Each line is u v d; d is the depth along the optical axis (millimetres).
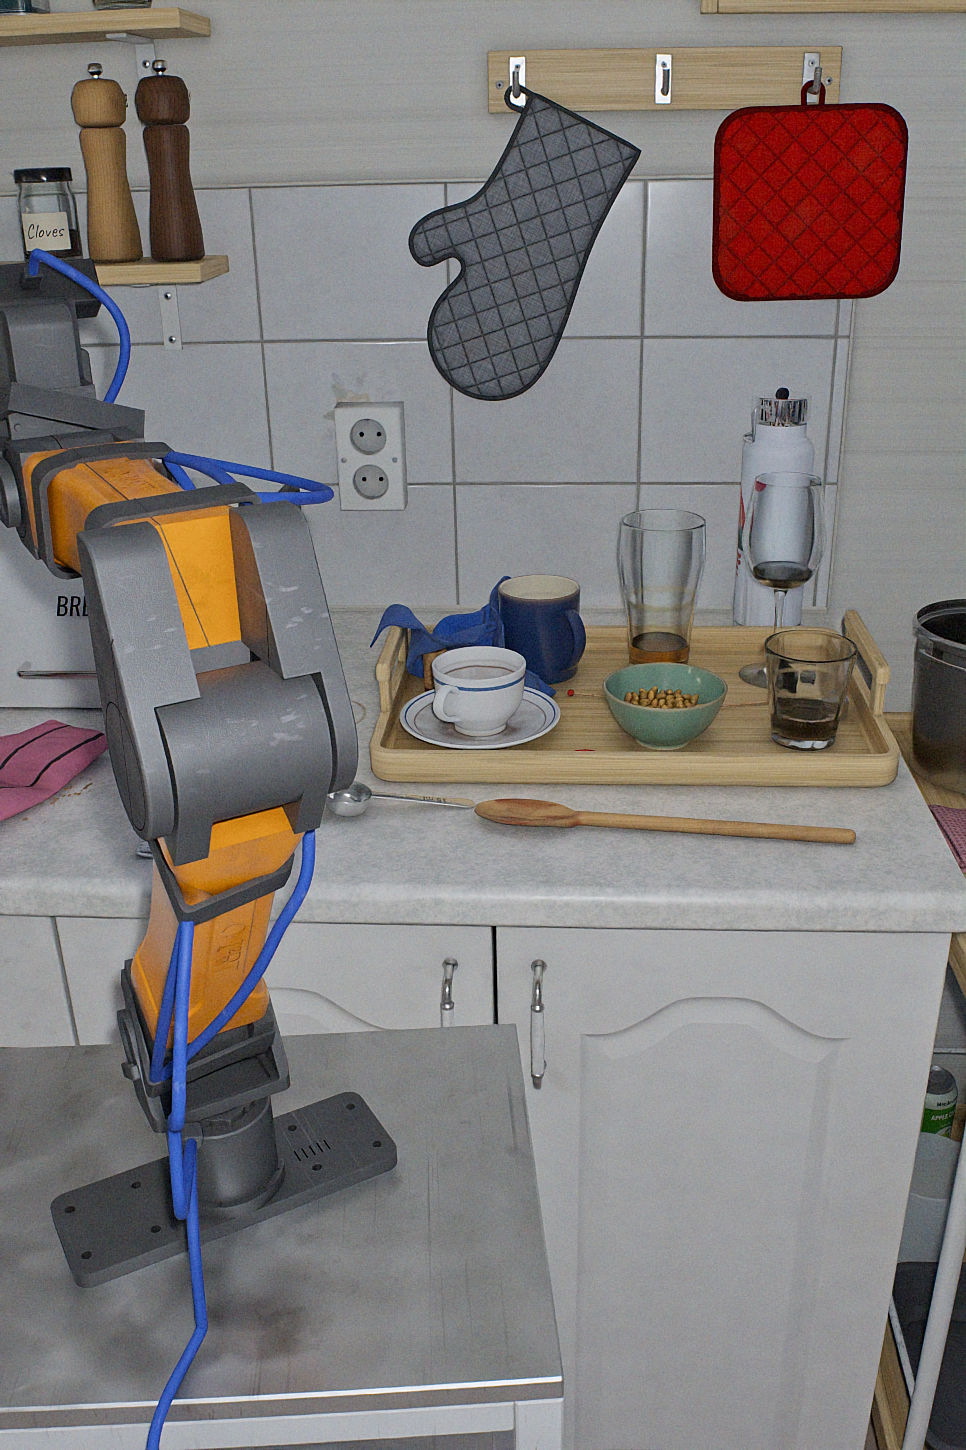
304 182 1330
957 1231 1082
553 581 1309
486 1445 1244
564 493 1451
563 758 1086
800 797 1071
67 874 978
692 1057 1033
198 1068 706
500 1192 769
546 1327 679
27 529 688
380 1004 1030
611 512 1457
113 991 1042
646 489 1443
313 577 533
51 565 654
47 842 1024
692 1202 1097
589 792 1087
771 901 936
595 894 945
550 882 956
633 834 1020
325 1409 647
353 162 1328
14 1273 715
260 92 1305
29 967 1038
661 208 1321
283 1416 651
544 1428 664
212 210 1348
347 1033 911
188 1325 683
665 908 942
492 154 1316
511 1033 908
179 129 1243
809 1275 1130
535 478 1446
